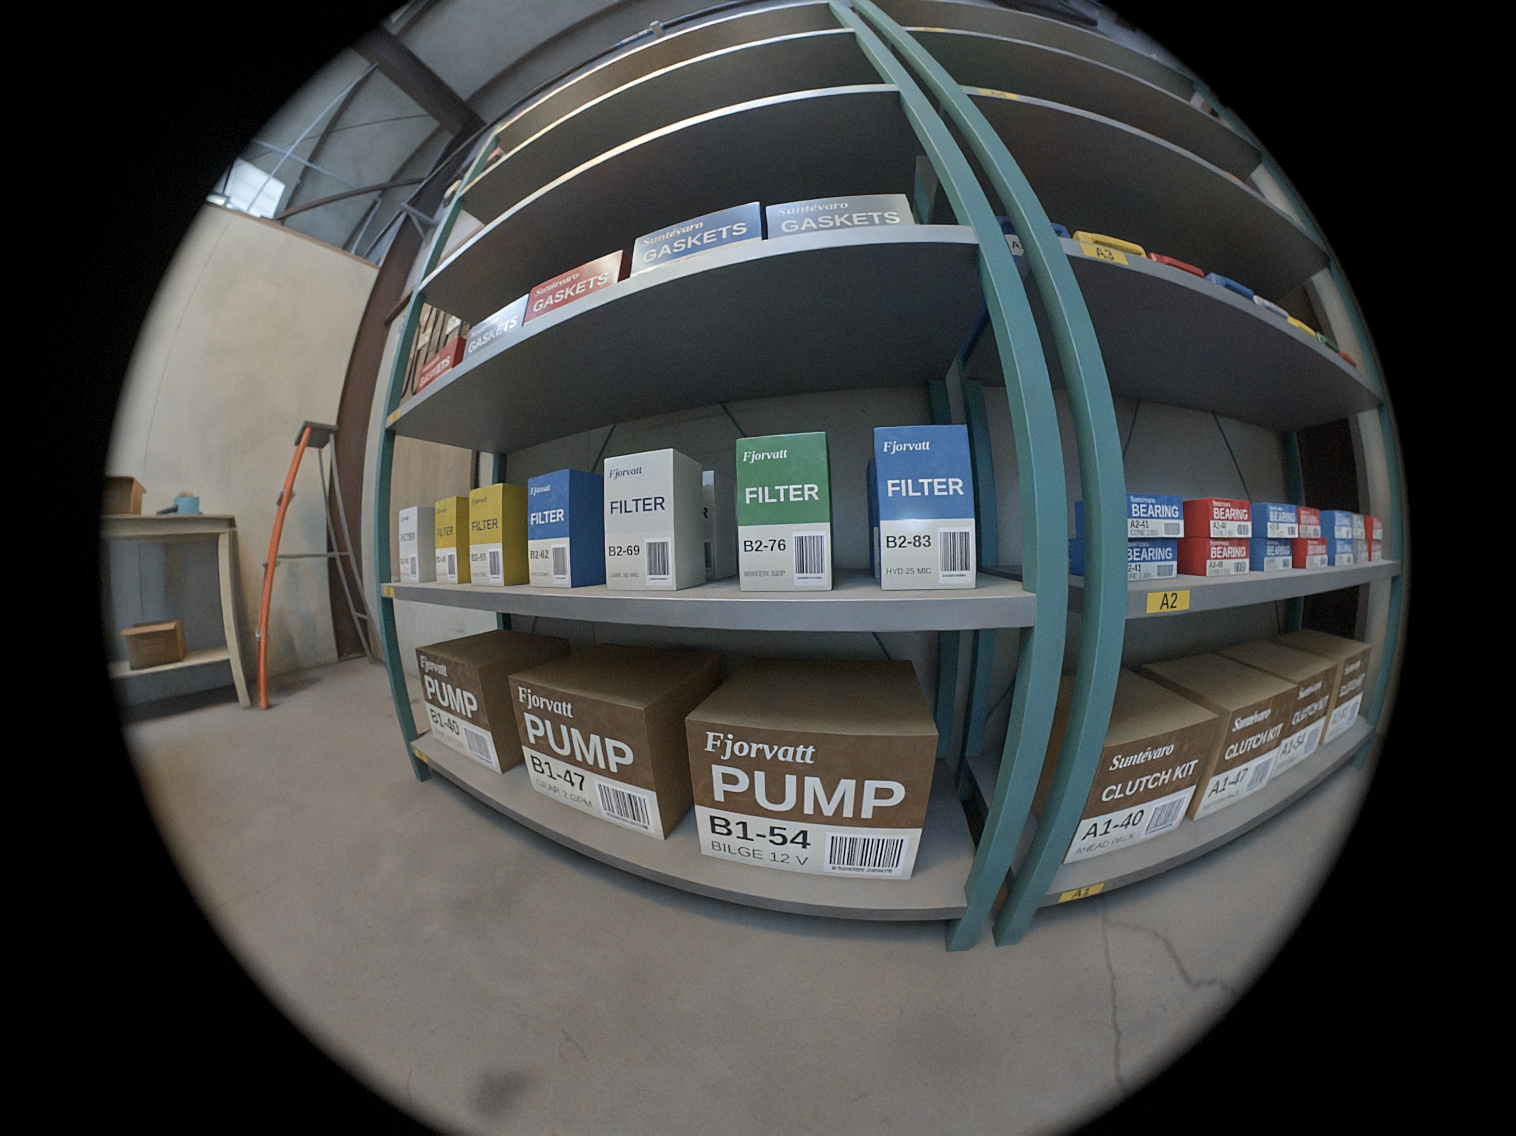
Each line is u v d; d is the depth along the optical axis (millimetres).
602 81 469
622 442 879
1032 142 265
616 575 449
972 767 592
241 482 671
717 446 810
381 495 589
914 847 354
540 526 501
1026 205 233
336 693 913
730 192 516
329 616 1235
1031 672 274
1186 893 164
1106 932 200
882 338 496
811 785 390
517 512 552
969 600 291
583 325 423
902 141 356
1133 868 221
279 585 929
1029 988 180
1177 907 155
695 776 433
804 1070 149
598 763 491
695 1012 235
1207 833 184
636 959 313
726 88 422
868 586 410
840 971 295
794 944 352
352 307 1100
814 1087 124
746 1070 152
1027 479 282
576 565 492
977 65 243
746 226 377
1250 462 402
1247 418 365
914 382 649
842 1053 167
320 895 170
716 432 810
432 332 1007
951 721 643
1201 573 254
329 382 1110
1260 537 210
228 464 576
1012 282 255
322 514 1201
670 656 705
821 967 306
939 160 260
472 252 518
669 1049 175
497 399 599
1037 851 275
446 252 1243
